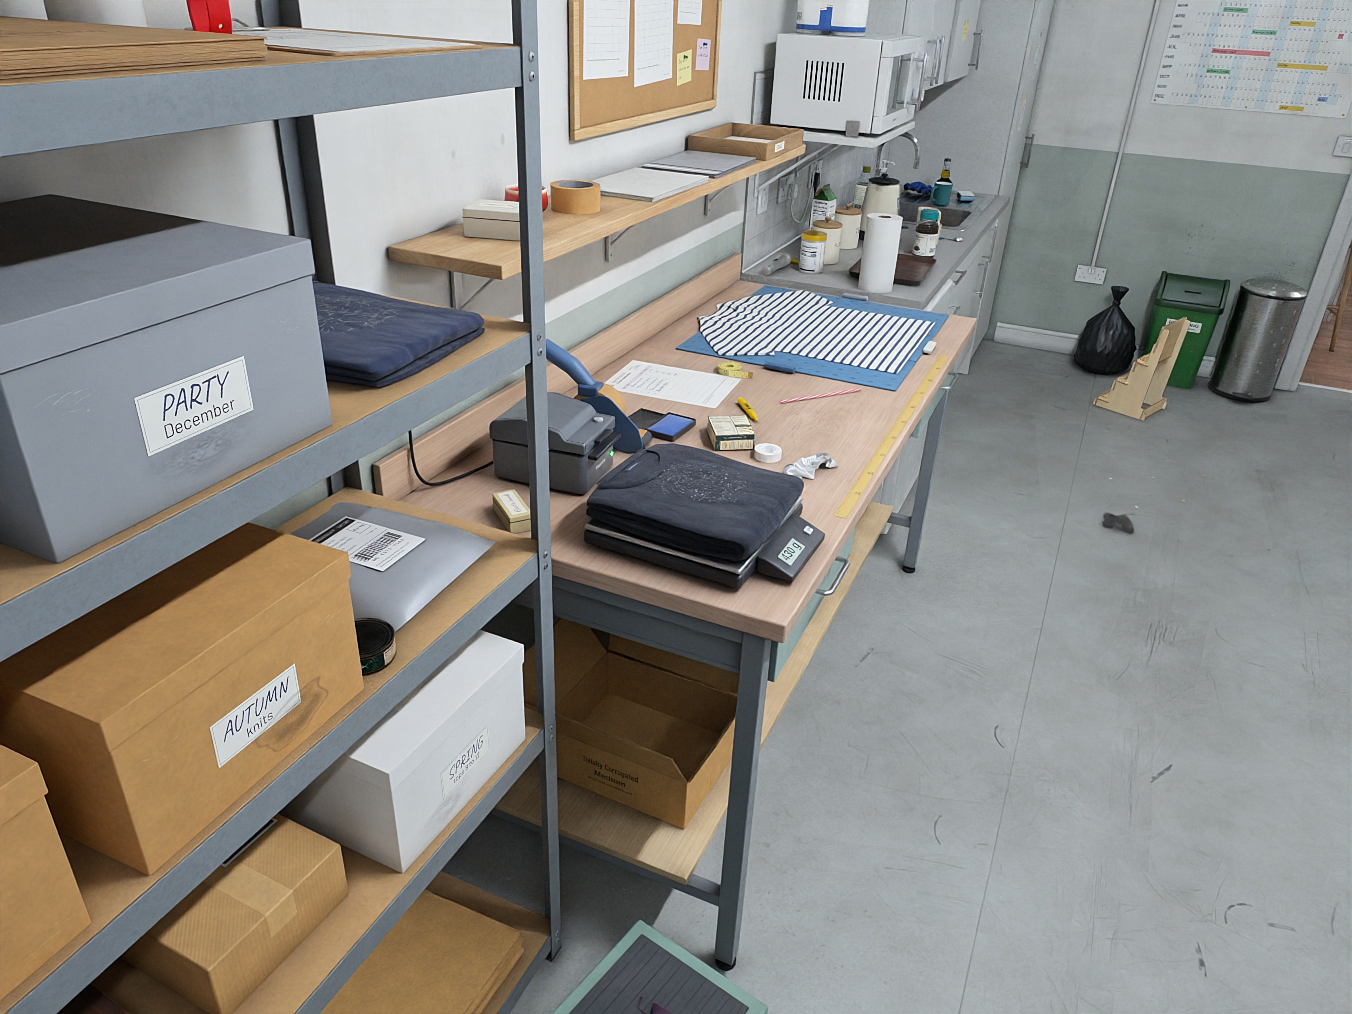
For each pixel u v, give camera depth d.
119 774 0.896
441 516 1.608
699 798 2.065
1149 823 2.379
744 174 2.456
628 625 1.751
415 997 1.755
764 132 2.861
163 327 0.832
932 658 2.930
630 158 2.378
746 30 2.849
